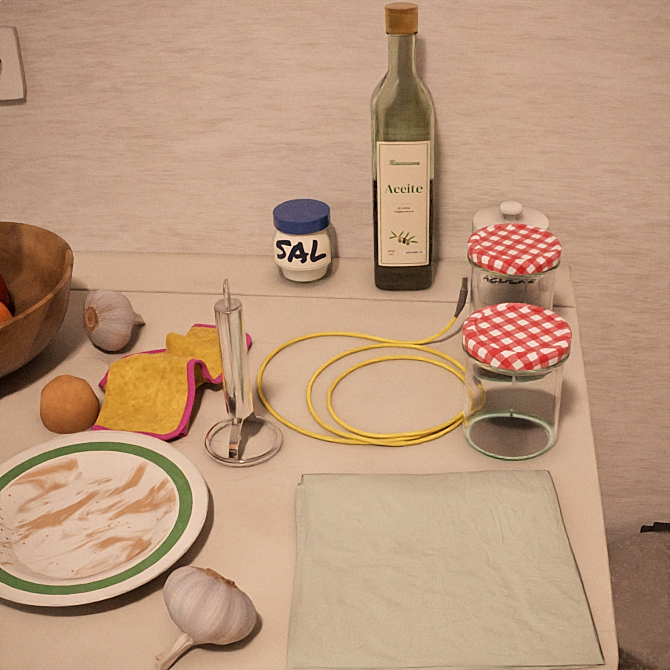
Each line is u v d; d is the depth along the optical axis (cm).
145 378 85.3
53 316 87.2
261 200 106.7
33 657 62.5
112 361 92.7
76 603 64.0
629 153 98.8
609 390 114.9
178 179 106.5
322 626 64.1
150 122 103.1
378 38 95.5
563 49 93.8
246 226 108.7
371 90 98.5
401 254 99.7
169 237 110.6
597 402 116.0
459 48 95.1
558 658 61.1
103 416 83.7
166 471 76.1
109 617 65.6
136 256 110.9
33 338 85.4
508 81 96.3
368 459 79.5
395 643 62.7
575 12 91.6
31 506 74.6
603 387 114.8
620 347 111.5
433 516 72.4
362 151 102.3
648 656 102.4
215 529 73.0
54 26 98.2
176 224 109.5
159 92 101.1
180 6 95.8
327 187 105.0
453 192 103.6
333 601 65.9
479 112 98.5
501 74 96.0
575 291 108.3
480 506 72.6
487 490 73.5
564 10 91.7
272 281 104.9
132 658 62.6
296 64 97.9
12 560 68.9
